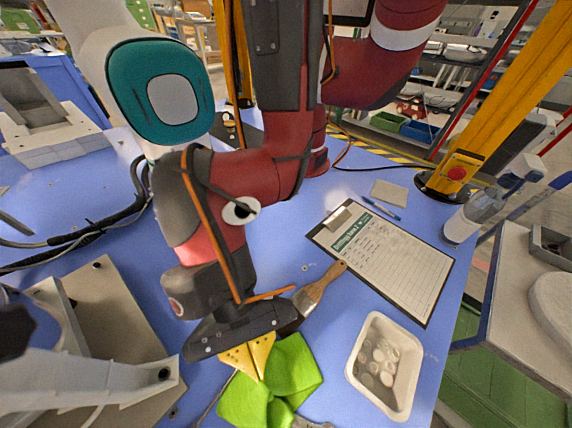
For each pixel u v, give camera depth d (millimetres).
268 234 535
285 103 225
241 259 237
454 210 631
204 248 210
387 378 328
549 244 593
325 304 417
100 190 625
